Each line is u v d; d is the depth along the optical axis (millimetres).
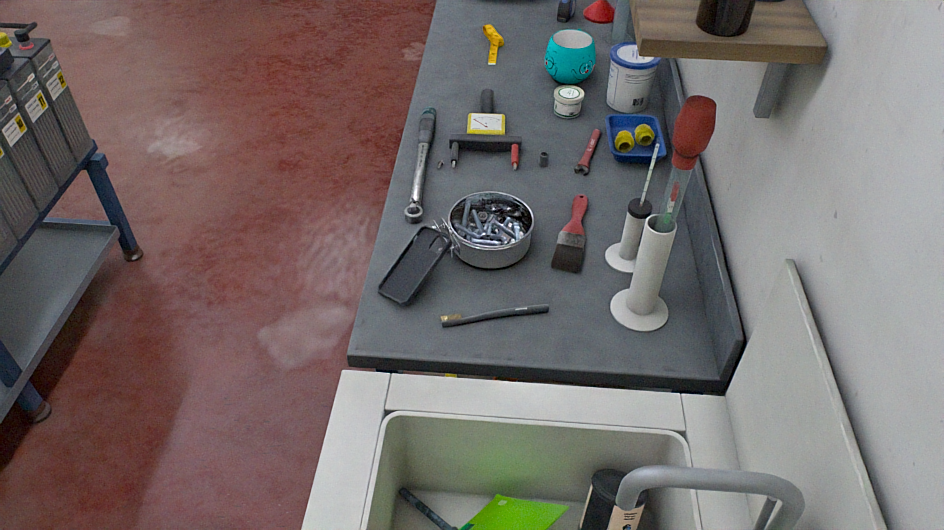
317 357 2260
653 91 1776
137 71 3501
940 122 638
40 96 1971
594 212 1445
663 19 900
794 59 869
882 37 749
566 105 1661
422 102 1731
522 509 1181
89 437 2048
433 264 1255
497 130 1589
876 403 716
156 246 2616
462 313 1248
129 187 2859
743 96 1196
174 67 3531
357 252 2603
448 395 1126
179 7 4000
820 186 877
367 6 4029
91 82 3424
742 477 731
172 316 2376
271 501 1915
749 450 1003
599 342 1205
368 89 3401
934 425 619
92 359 2247
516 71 1839
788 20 901
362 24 3873
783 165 1001
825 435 775
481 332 1218
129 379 2194
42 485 1942
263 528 1861
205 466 1986
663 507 1165
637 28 904
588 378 1176
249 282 2491
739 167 1194
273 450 2024
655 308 1243
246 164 2973
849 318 783
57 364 2232
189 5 4019
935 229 636
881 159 736
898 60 715
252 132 3139
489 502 1247
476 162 1561
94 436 2051
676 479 732
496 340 1206
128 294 2445
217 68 3528
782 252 985
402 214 1435
